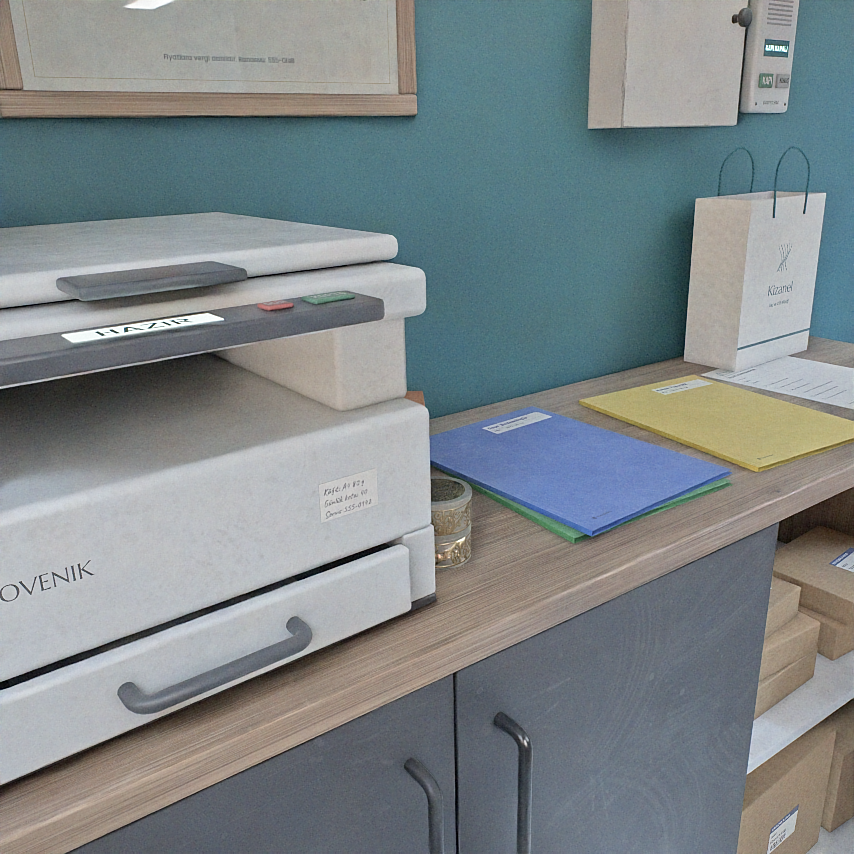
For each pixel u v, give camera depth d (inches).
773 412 44.96
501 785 29.23
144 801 20.61
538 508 33.64
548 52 44.83
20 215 32.03
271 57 35.55
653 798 35.71
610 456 38.73
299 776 23.63
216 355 31.46
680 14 46.14
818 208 54.82
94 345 17.03
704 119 49.51
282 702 23.05
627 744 33.38
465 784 28.06
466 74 42.16
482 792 28.71
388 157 40.76
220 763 21.67
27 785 20.27
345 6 36.89
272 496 22.63
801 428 42.47
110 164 33.45
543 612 27.83
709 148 54.51
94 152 32.99
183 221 30.24
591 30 46.15
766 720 47.09
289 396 26.49
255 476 22.15
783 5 53.61
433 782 25.24
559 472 37.03
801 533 65.83
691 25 46.86
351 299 21.14
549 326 50.13
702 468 37.12
